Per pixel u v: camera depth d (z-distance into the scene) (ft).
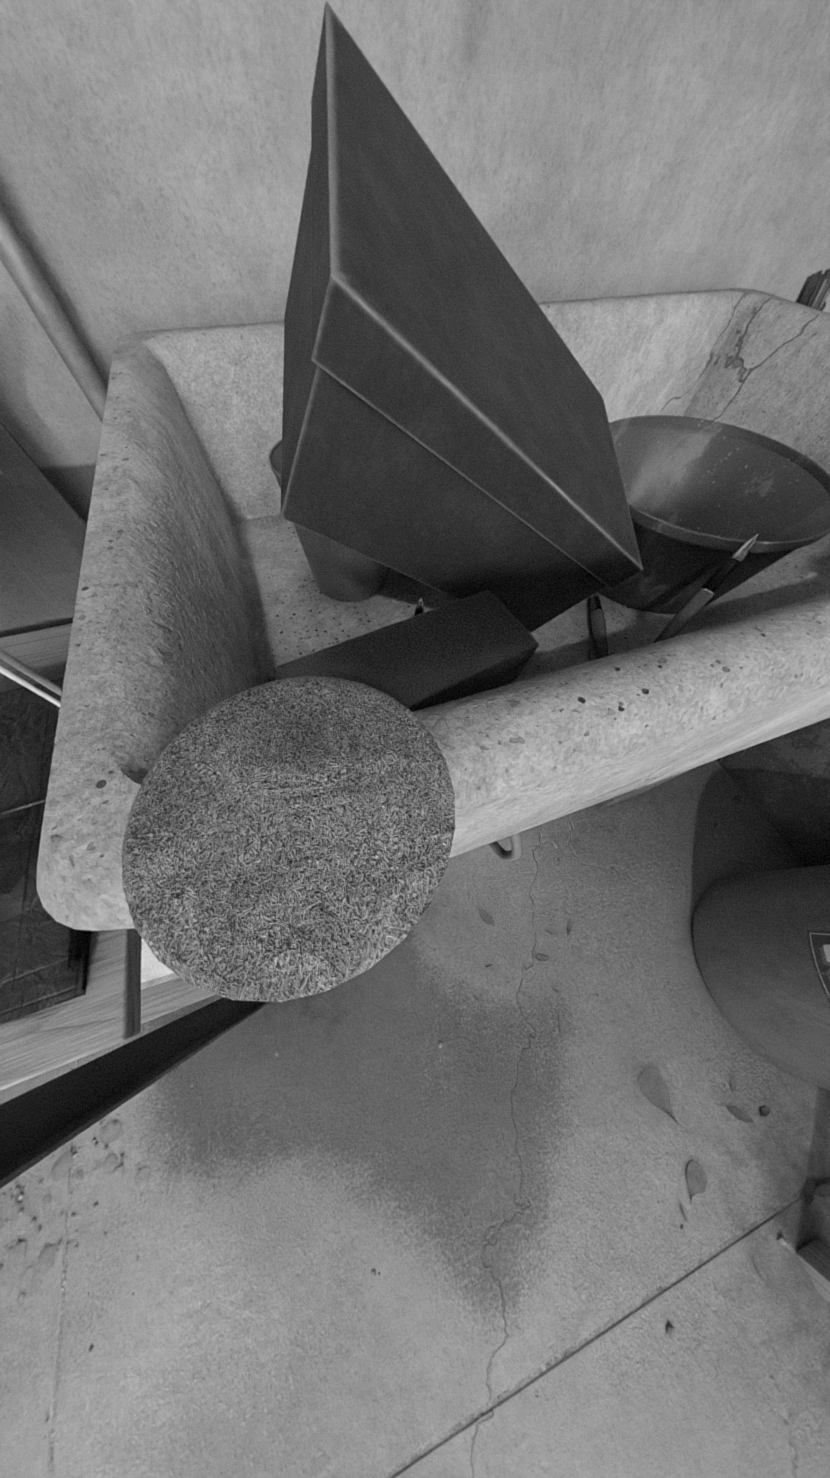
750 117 1.129
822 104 1.155
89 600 0.493
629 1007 2.211
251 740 0.333
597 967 2.310
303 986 0.245
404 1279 1.685
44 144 0.820
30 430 1.189
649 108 1.052
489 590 0.910
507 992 2.236
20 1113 0.663
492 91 0.947
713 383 1.574
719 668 0.457
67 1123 0.735
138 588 0.529
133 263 0.988
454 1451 1.474
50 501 1.213
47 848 0.343
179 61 0.794
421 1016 2.169
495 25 0.875
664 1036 2.145
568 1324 1.632
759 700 0.487
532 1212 1.795
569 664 1.122
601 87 0.996
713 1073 2.068
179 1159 1.859
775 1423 1.520
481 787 0.408
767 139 1.180
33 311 0.924
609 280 1.351
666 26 0.950
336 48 0.492
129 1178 1.823
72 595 1.676
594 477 0.804
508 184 1.084
